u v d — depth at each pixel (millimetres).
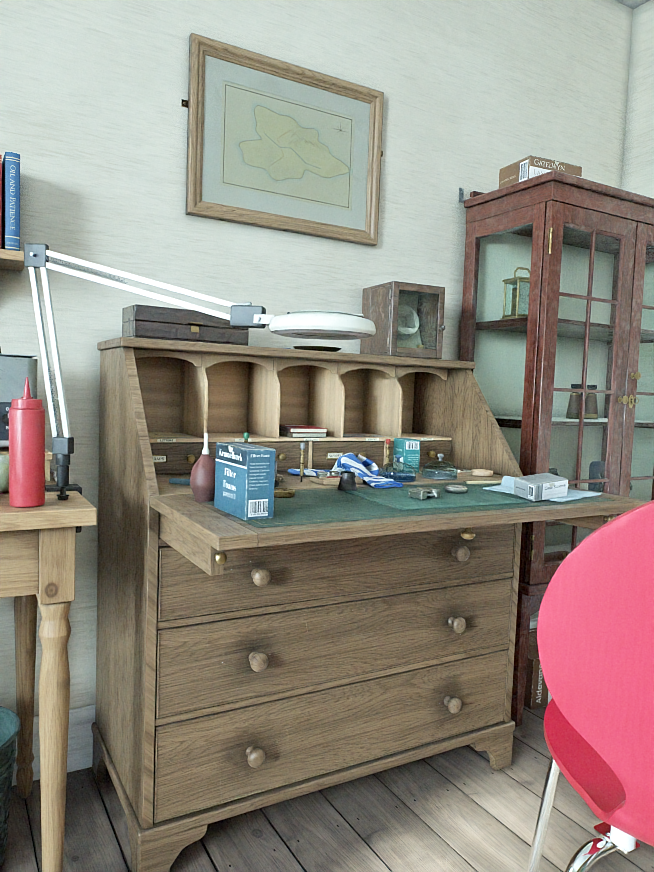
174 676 1266
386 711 1527
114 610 1462
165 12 1629
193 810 1305
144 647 1242
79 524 1060
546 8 2249
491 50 2145
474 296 2093
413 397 2058
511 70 2193
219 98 1704
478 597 1643
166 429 1679
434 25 2027
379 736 1523
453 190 2112
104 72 1571
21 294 1520
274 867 1337
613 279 2466
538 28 2238
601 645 689
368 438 1760
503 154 2204
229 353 1503
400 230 2024
